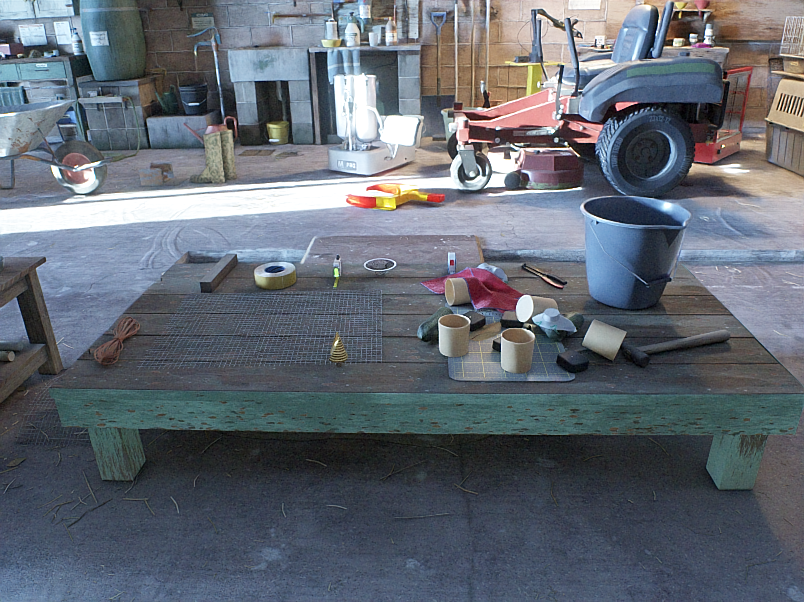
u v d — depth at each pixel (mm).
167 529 1485
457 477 1639
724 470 1538
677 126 3792
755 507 1504
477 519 1500
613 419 1442
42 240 3523
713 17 5762
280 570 1369
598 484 1600
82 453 1754
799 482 1579
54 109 4149
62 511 1541
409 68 5661
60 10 5803
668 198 4049
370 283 2026
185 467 1694
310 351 1623
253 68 5711
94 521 1509
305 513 1529
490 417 1456
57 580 1344
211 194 4362
